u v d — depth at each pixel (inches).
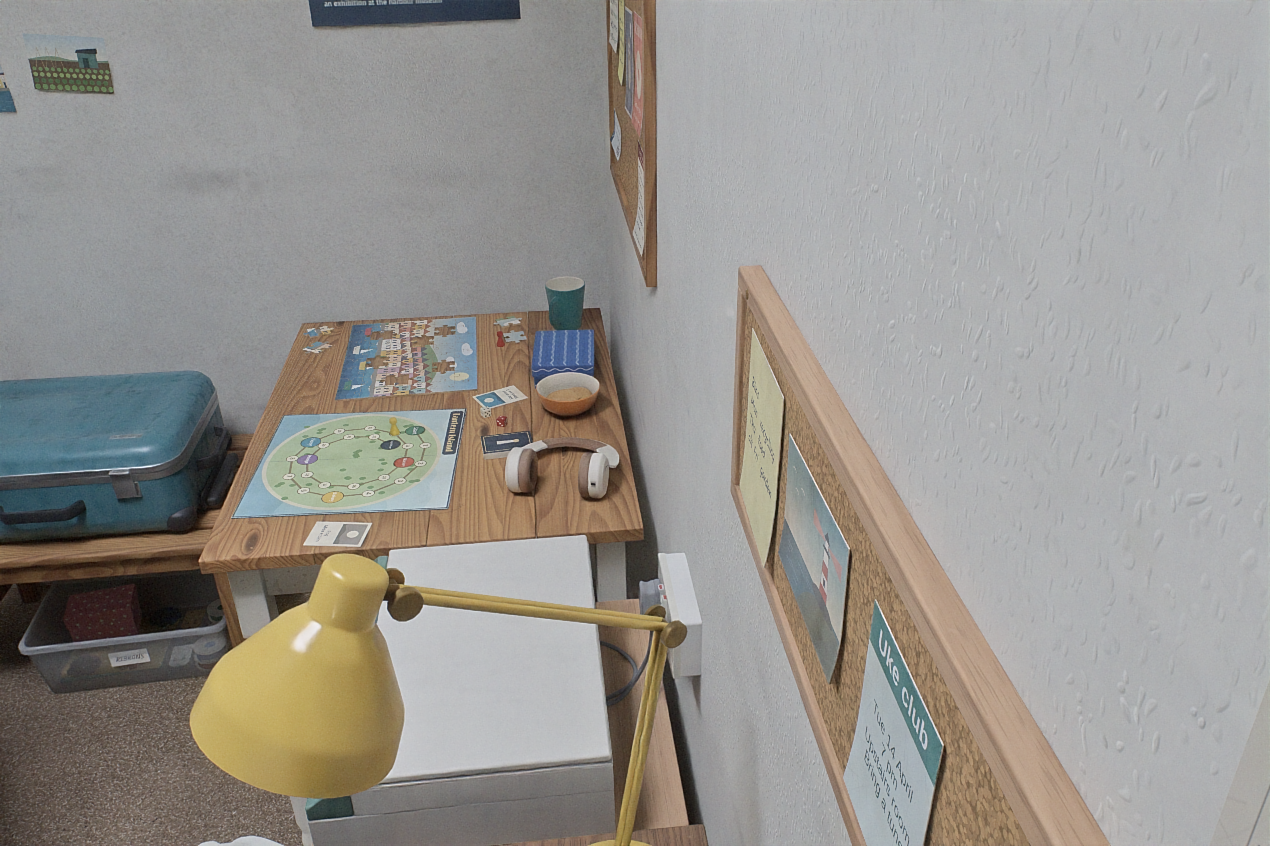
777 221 28.40
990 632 16.15
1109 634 12.70
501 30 85.59
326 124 87.69
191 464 84.24
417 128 88.64
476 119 88.80
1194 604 10.99
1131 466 11.97
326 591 25.93
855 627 21.51
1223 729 10.67
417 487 67.78
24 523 80.17
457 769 44.46
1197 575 10.90
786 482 26.90
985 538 16.10
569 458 70.92
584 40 86.66
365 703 26.09
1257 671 10.10
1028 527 14.63
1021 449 14.68
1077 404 13.07
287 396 79.45
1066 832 13.14
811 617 24.37
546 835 46.97
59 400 86.64
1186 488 10.98
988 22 14.91
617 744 53.63
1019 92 14.10
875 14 19.58
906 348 19.01
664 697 56.52
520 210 93.04
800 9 24.76
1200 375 10.63
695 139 41.45
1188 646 11.15
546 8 85.15
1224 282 10.18
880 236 20.04
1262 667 10.02
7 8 81.17
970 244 15.95
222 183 89.14
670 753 53.06
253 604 64.43
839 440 21.68
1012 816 14.53
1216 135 10.18
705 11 37.42
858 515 20.23
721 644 43.23
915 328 18.49
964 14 15.69
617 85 70.74
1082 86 12.52
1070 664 13.71
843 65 21.71
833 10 22.17
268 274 93.41
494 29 85.49
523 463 65.62
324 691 25.48
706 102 38.39
